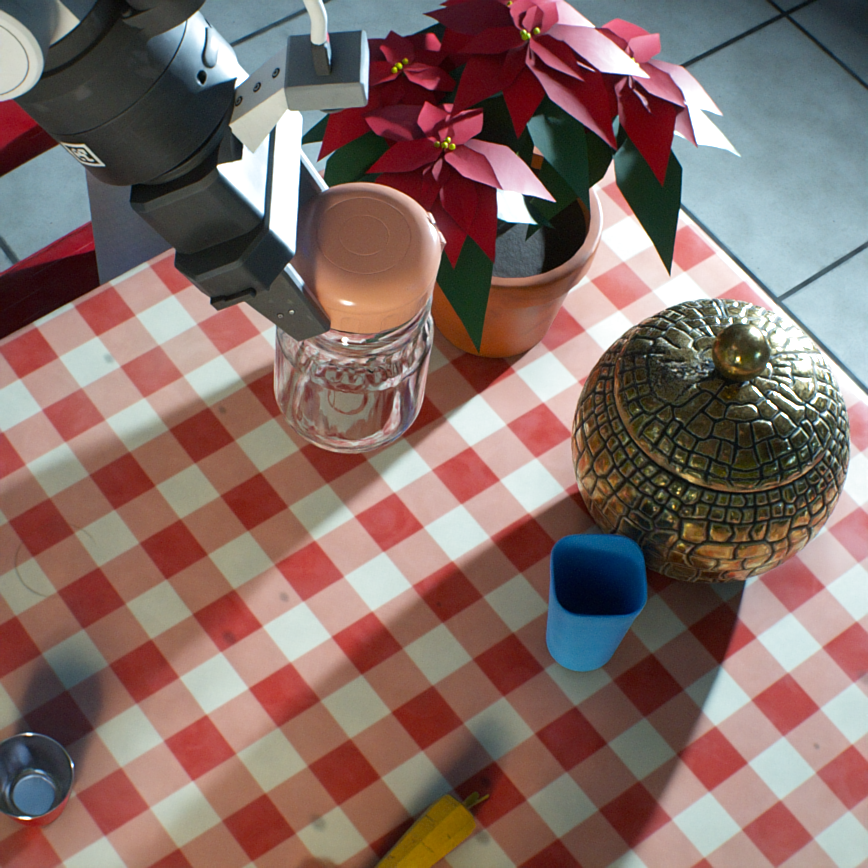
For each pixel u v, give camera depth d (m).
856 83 2.704
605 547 1.270
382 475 1.393
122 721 1.270
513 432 1.421
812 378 1.253
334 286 0.917
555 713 1.295
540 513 1.383
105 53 0.778
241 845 1.227
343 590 1.338
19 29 0.721
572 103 1.216
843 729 1.300
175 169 0.845
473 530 1.372
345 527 1.366
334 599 1.334
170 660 1.299
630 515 1.262
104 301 1.466
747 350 1.209
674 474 1.230
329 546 1.357
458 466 1.401
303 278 0.923
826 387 1.257
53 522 1.353
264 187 0.874
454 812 1.215
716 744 1.288
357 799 1.250
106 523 1.356
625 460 1.250
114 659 1.296
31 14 0.727
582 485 1.302
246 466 1.390
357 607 1.331
